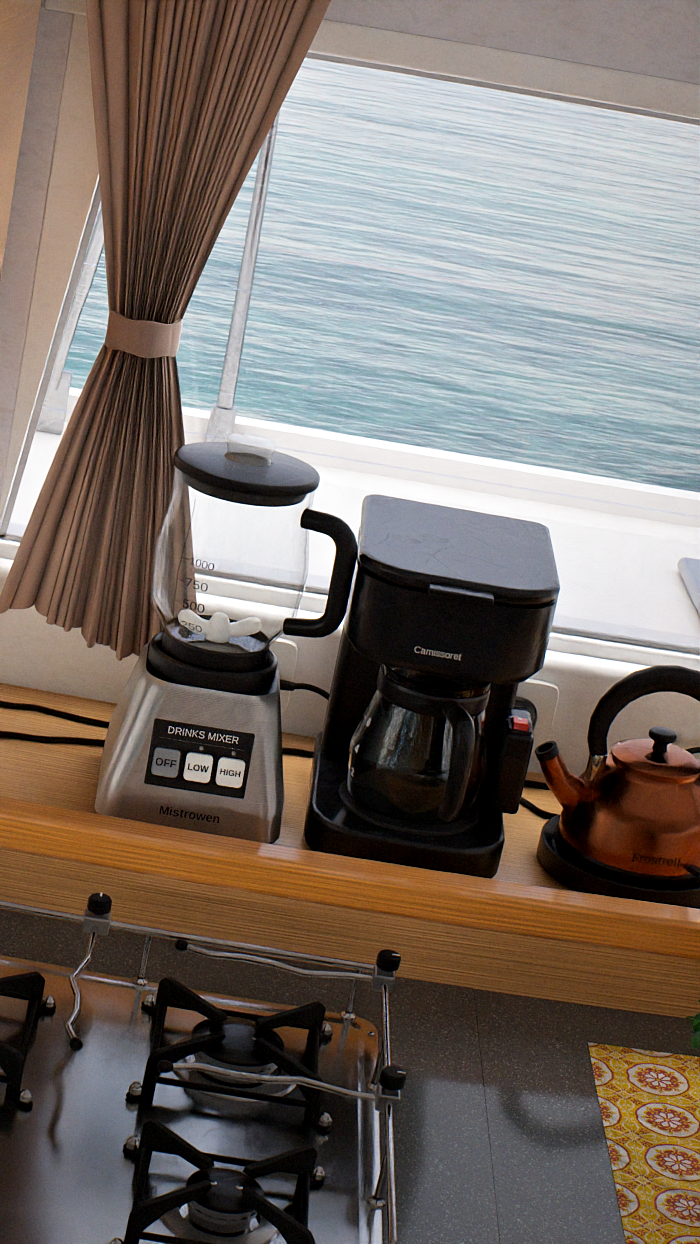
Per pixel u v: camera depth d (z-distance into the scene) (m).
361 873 1.906
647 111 2.211
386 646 1.963
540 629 1.956
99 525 2.249
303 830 2.076
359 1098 1.617
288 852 1.927
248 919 1.928
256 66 2.146
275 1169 1.539
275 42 2.140
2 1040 1.720
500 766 2.056
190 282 2.188
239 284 3.265
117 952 1.902
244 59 2.149
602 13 2.187
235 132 2.156
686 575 2.989
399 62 2.211
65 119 2.262
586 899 1.904
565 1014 1.887
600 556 3.083
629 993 1.903
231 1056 1.693
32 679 2.323
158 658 2.046
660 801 2.002
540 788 2.243
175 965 1.893
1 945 1.886
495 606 1.941
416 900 1.900
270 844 1.938
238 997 1.835
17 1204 1.503
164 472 2.214
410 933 1.915
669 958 1.894
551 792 2.236
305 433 3.344
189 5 2.146
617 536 3.188
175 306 2.183
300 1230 1.455
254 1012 1.816
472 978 1.916
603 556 3.085
